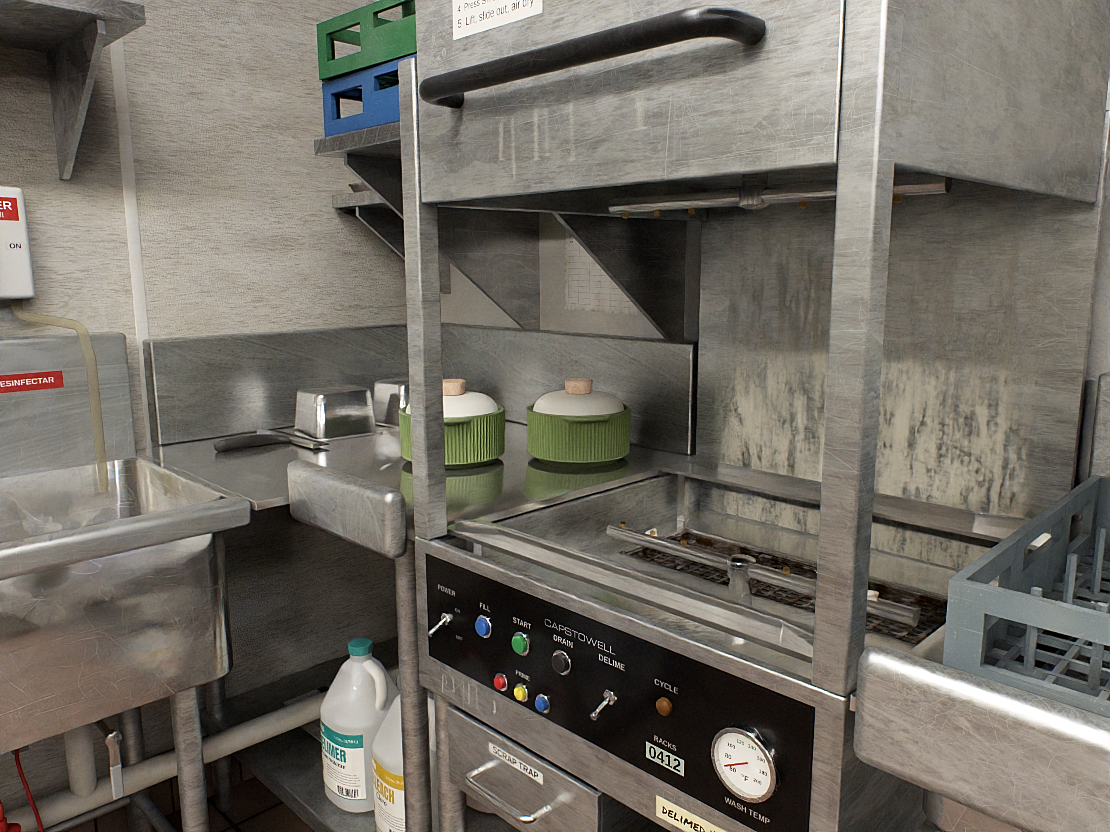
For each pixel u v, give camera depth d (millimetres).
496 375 2014
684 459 1606
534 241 1937
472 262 1817
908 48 665
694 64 751
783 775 774
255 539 1991
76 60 1464
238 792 1997
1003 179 849
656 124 789
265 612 2032
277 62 1891
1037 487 1195
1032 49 863
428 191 1048
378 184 1631
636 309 1766
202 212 1814
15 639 1157
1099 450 1138
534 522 1310
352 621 2212
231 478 1475
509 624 1035
